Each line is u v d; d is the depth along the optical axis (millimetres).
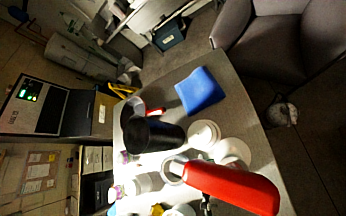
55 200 1148
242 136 288
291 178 694
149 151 238
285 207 194
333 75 682
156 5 1086
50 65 1589
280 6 577
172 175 369
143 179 396
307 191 623
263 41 642
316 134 674
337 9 336
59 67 1717
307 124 720
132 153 243
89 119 1310
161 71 1841
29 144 1125
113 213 682
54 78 1603
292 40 559
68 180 1332
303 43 484
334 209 527
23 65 1266
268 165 235
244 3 625
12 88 843
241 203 59
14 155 984
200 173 79
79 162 1213
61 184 1267
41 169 1140
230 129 312
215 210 269
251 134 276
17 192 903
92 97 1443
